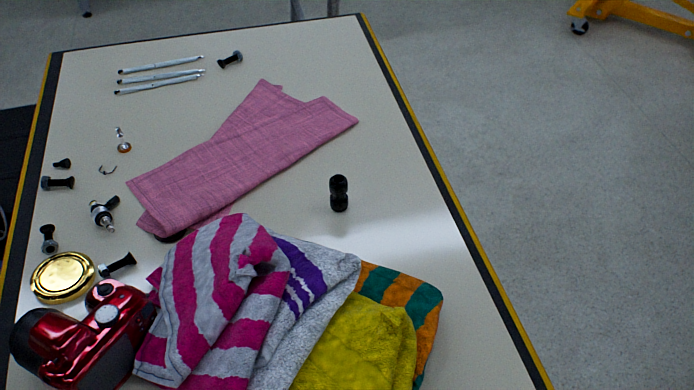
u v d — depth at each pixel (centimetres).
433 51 255.1
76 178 83.7
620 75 239.8
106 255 73.9
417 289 64.0
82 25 277.6
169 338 59.2
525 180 199.1
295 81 98.9
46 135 90.9
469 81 239.2
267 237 61.5
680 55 249.6
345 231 75.6
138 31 272.3
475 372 61.8
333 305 59.1
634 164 203.3
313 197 80.0
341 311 60.6
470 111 225.7
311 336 56.8
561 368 151.6
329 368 56.4
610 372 150.4
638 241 179.8
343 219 77.1
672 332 157.7
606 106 225.9
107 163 85.7
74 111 94.5
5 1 298.7
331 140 88.2
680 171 200.5
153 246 74.7
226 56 104.6
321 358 57.2
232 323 57.8
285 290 59.6
